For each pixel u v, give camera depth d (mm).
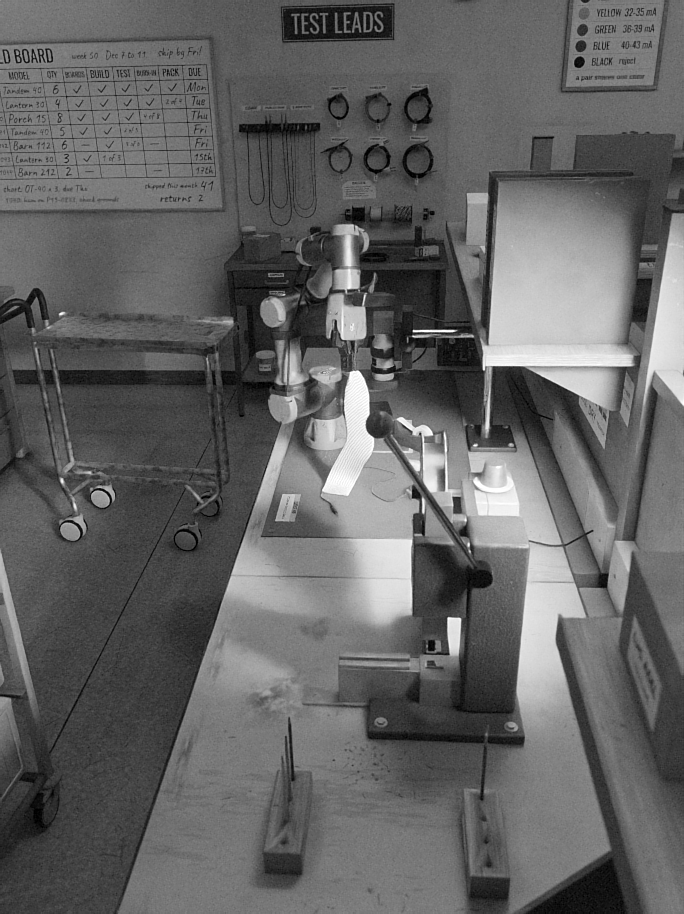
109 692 2655
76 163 4672
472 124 4449
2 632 2952
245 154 4575
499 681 1238
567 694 1329
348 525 1827
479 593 1170
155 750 2424
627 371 1590
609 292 1470
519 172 1537
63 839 2149
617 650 727
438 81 4346
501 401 2488
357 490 1978
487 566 1132
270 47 4350
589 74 4293
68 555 3414
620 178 1418
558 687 1344
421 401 2493
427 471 1304
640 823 561
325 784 1172
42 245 4905
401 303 4913
